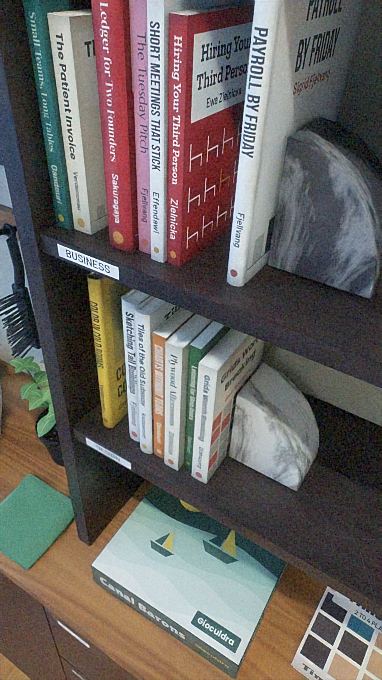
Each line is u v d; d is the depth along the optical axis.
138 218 0.513
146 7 0.393
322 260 0.482
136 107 0.444
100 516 0.974
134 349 0.634
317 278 0.496
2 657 1.584
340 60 0.492
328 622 0.839
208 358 0.577
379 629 0.835
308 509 0.674
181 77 0.403
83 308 0.678
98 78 0.441
